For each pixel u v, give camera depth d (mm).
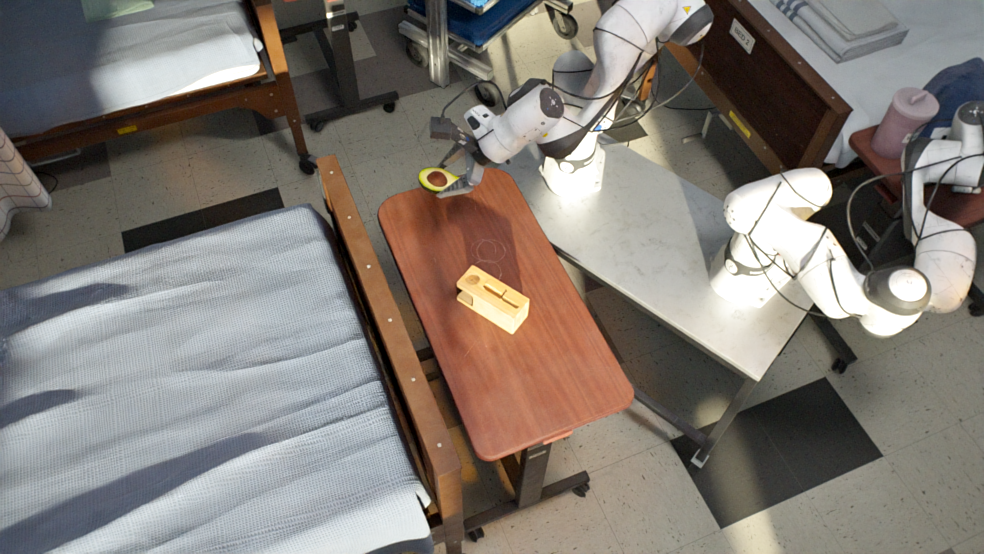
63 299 1897
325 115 3167
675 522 2317
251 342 1834
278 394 1756
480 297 1739
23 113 2424
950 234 1601
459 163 3143
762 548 2276
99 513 1592
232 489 1626
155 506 1589
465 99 3359
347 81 3073
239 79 2665
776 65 2345
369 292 1774
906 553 2271
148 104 2602
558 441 2462
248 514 1598
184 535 1572
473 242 1918
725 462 2426
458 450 2442
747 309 1973
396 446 1688
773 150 2490
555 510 2335
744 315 1962
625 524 2313
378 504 1612
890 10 2607
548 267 1877
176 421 1714
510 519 2318
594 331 1775
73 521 1583
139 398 1747
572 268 2848
